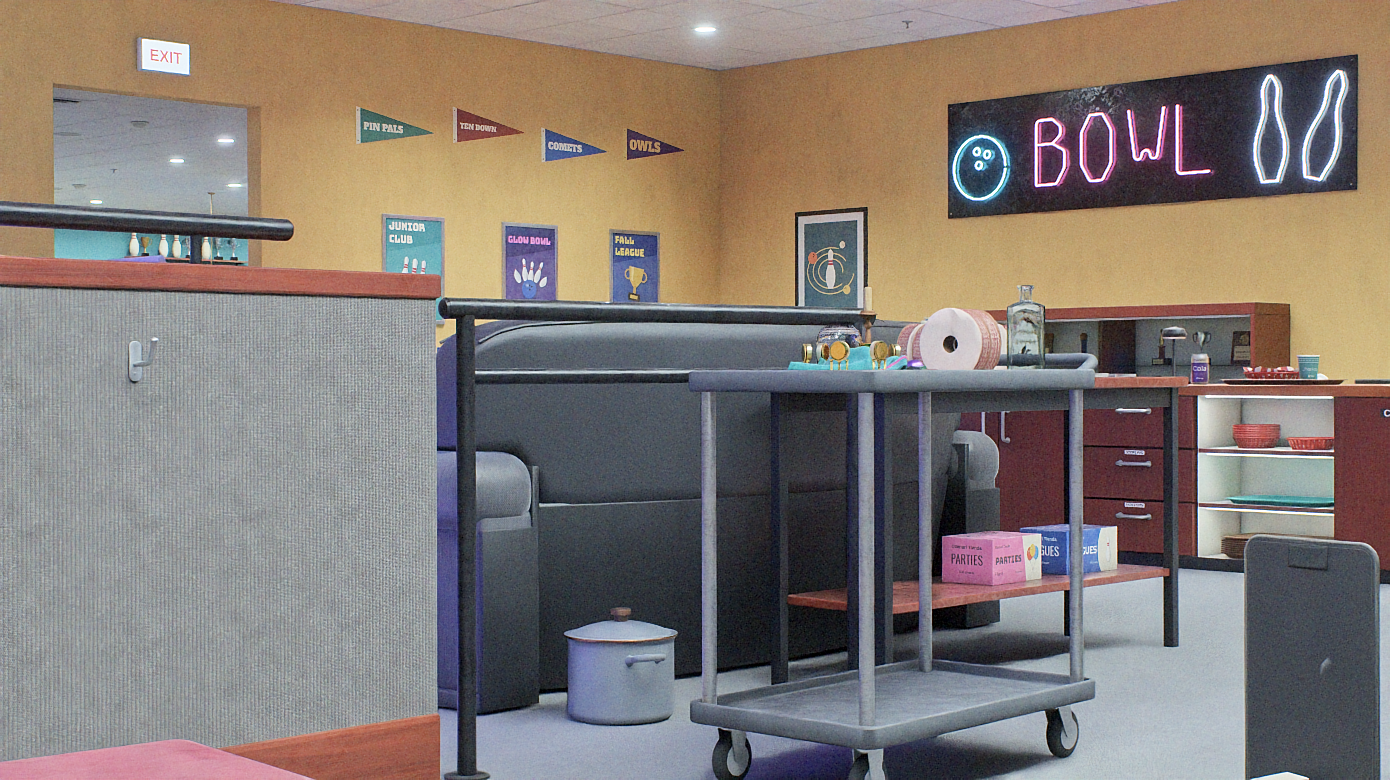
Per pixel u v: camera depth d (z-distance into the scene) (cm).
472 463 379.7
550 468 466.8
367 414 357.7
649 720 437.7
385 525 360.7
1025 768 389.1
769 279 1465.8
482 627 448.8
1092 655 543.2
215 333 335.3
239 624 338.9
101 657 320.7
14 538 310.0
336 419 352.9
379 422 359.6
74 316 317.0
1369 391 725.1
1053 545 542.5
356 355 355.9
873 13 1263.0
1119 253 1257.3
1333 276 1157.6
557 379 392.6
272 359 343.3
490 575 450.2
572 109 1392.7
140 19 1152.7
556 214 1382.5
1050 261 1293.5
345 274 353.3
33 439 312.2
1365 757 237.0
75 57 1123.8
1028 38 1304.0
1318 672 242.1
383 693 360.6
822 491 522.5
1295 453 748.1
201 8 1181.2
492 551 450.6
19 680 310.8
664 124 1457.7
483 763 395.4
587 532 474.6
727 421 493.4
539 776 382.5
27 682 311.7
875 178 1394.8
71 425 316.7
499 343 459.1
